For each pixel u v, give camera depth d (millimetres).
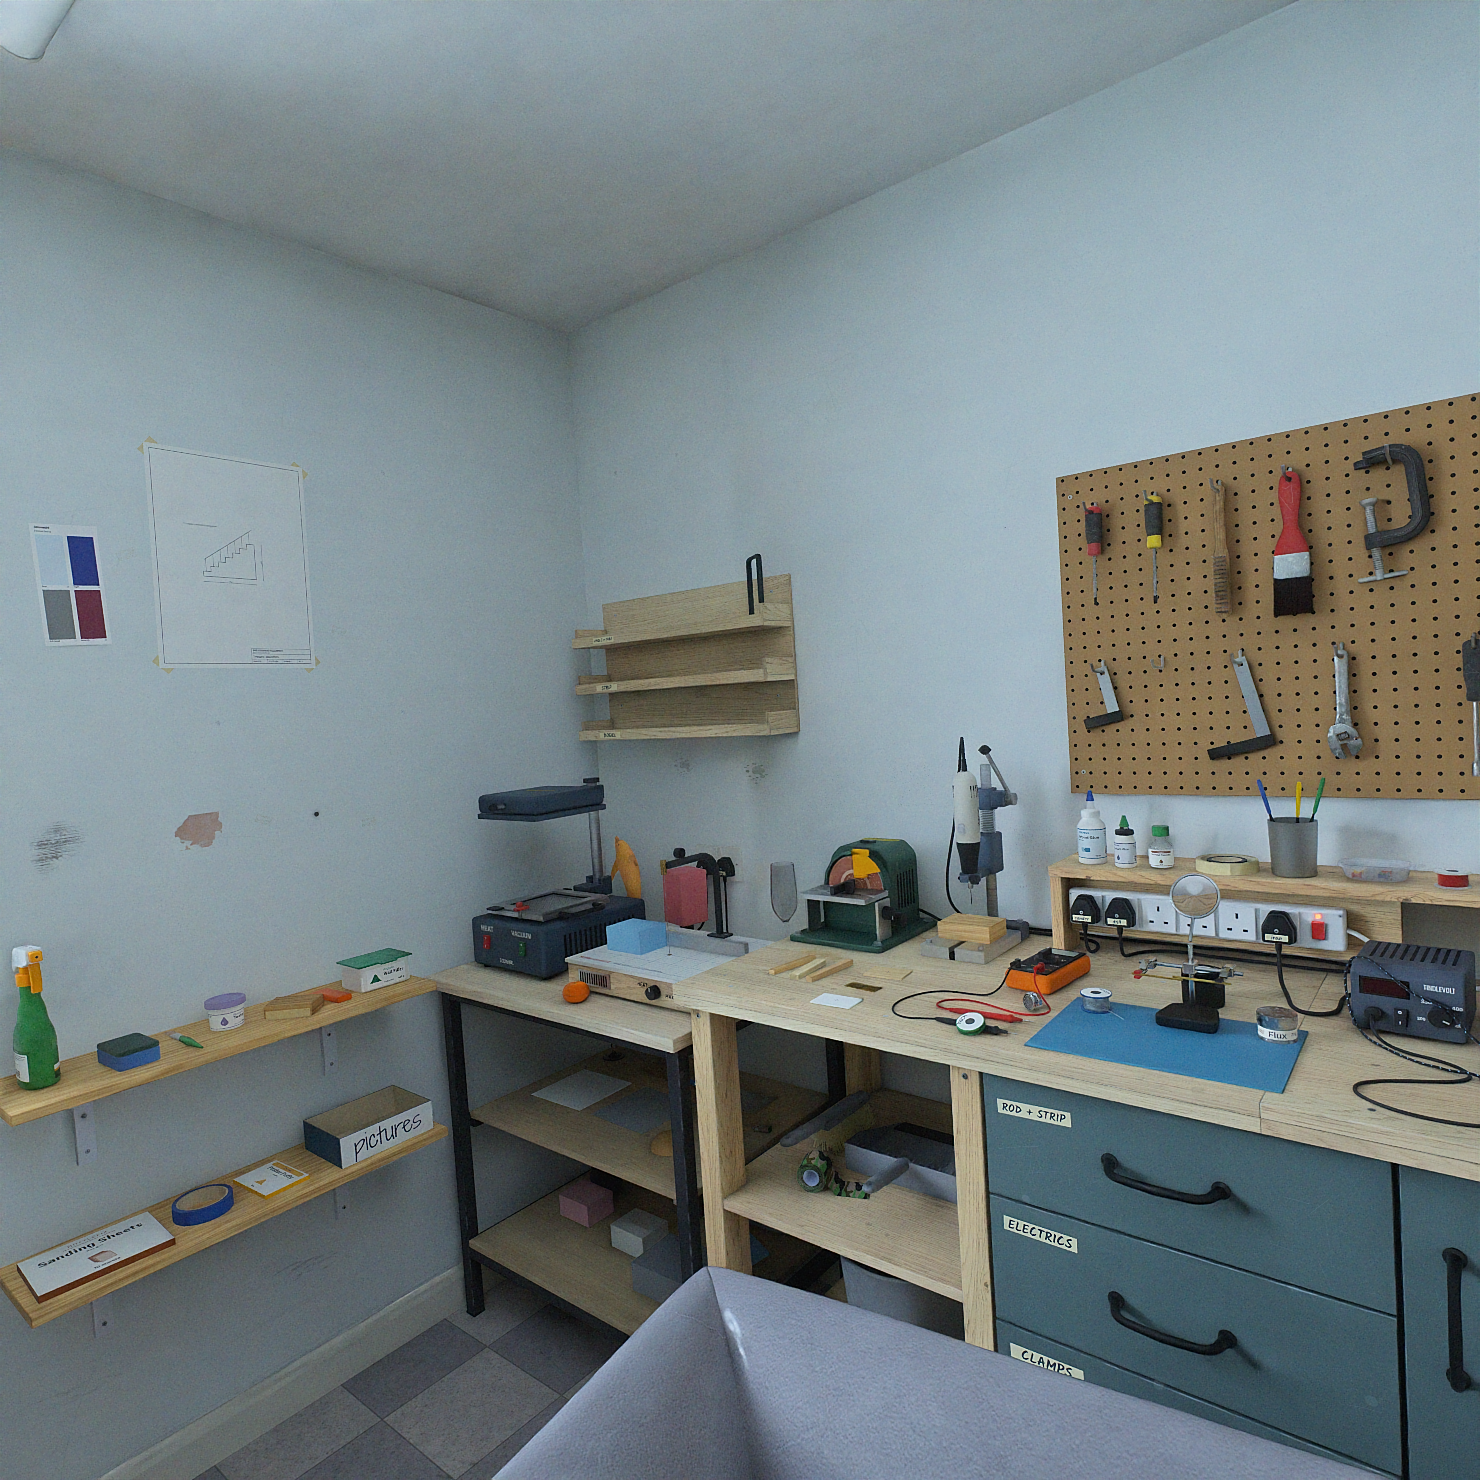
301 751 1936
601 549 2499
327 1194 1958
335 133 1598
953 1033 1300
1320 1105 1021
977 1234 1306
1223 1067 1126
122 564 1691
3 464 1559
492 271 2135
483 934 2134
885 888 1792
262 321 1894
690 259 2140
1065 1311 1232
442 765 2193
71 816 1622
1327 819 1487
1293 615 1476
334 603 1998
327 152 1649
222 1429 1775
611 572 2481
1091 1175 1195
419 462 2164
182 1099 1748
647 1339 973
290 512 1928
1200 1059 1153
